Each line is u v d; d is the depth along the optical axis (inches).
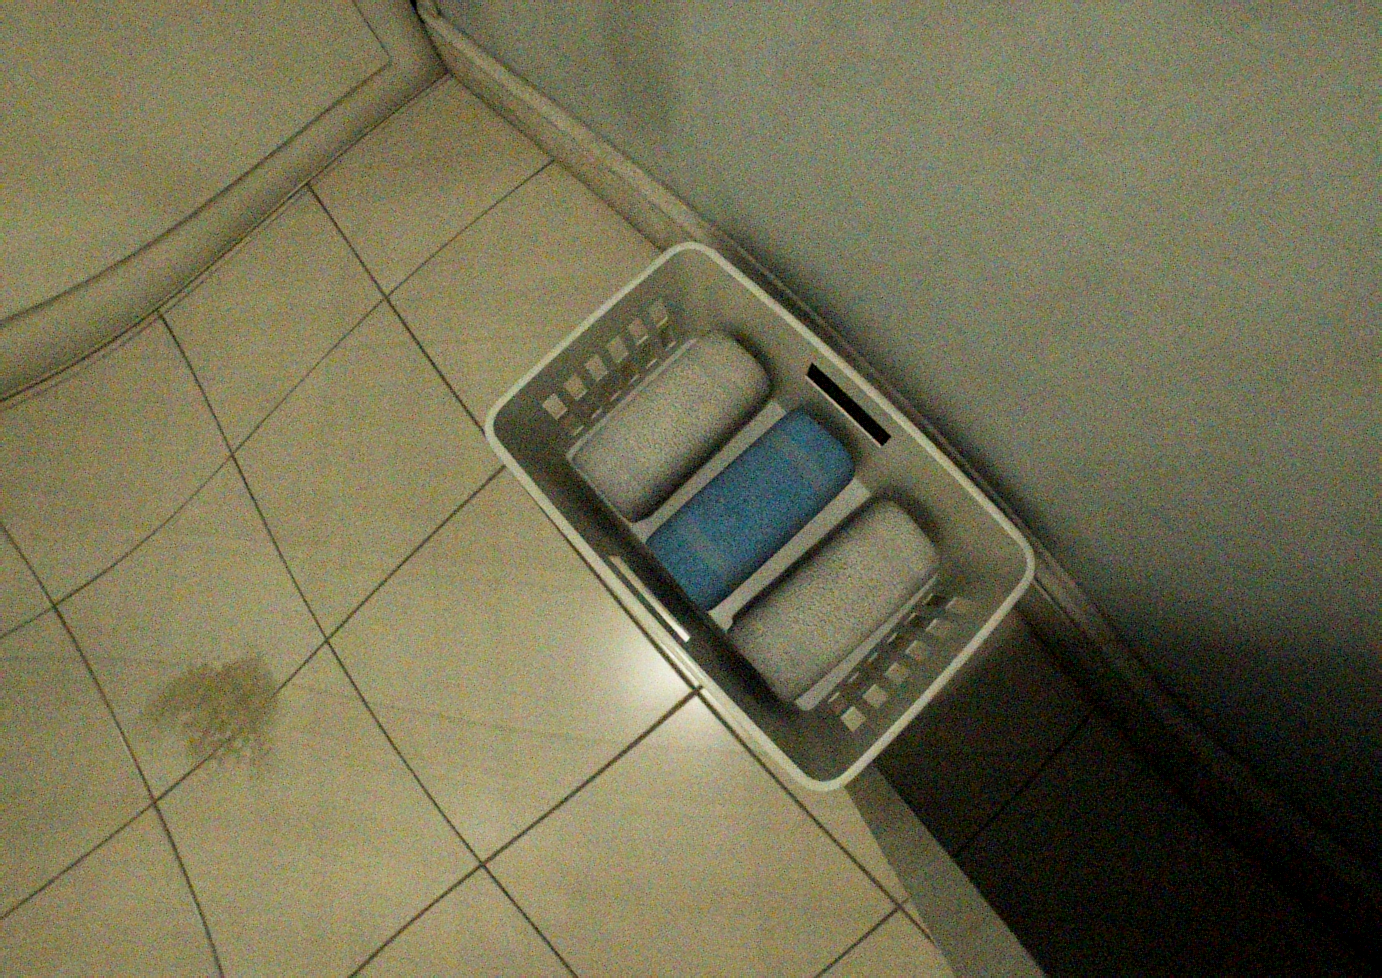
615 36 12.75
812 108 9.75
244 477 21.95
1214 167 5.30
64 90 18.71
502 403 15.70
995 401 12.14
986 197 8.12
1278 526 7.57
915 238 10.42
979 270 9.57
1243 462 7.31
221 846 18.58
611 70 14.37
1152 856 16.17
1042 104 6.17
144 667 20.41
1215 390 6.93
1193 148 5.32
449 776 18.63
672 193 17.93
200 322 24.12
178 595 21.00
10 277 21.10
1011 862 16.52
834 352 15.27
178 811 19.00
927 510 16.90
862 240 11.95
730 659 17.48
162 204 21.78
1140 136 5.59
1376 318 5.31
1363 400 5.81
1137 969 15.60
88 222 20.97
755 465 16.81
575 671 19.17
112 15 18.24
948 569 18.03
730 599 19.17
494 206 23.66
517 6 15.45
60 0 17.75
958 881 9.15
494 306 22.45
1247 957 15.57
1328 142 4.76
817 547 19.31
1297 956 15.56
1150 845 16.24
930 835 11.13
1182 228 5.89
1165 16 4.90
